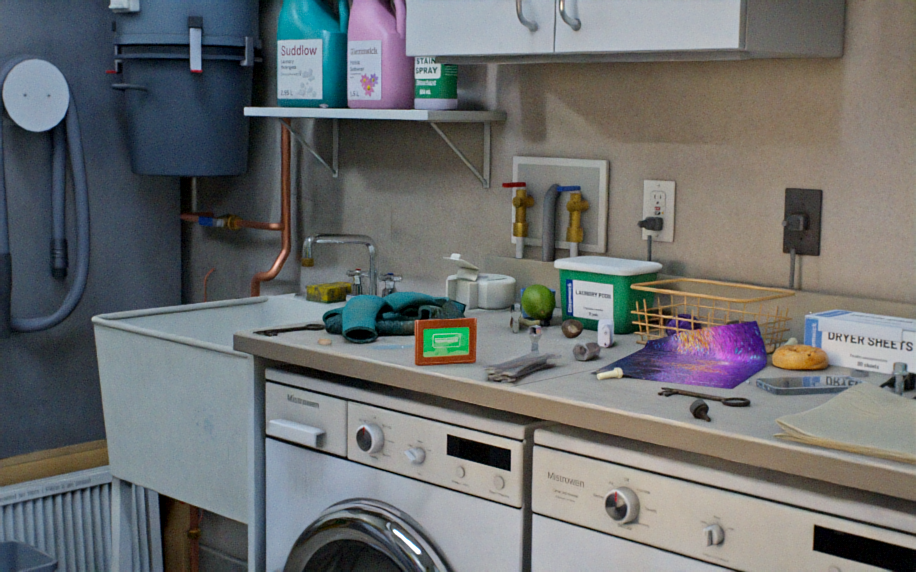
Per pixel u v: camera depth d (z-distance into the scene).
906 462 1.524
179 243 3.520
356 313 2.294
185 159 3.082
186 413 2.585
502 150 2.794
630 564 1.836
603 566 1.869
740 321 2.125
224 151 3.120
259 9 3.309
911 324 2.055
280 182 3.306
